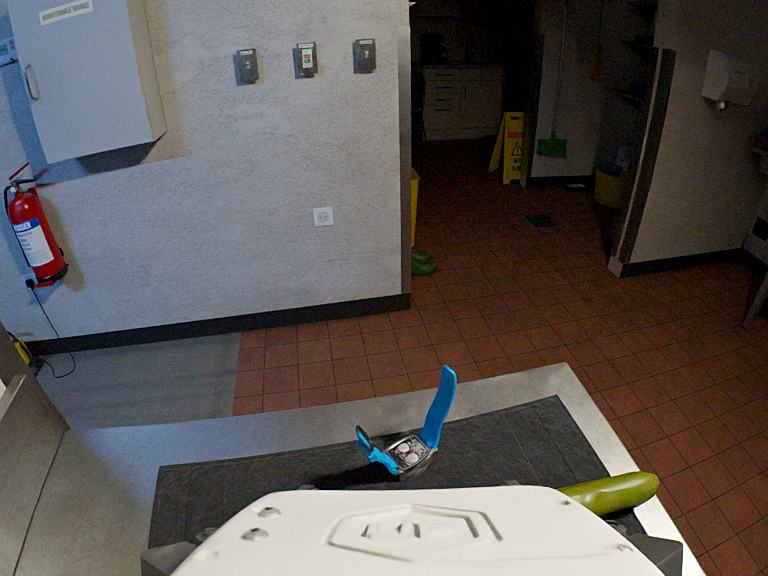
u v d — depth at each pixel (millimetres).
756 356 1679
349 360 1833
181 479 389
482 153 4405
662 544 102
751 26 1534
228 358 1853
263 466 407
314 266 1894
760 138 1869
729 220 2243
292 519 95
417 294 2233
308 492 123
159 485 381
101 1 996
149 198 1565
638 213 2069
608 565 60
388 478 395
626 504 320
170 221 1639
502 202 3250
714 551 984
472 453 415
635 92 3001
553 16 2722
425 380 1720
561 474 385
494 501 106
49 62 1049
